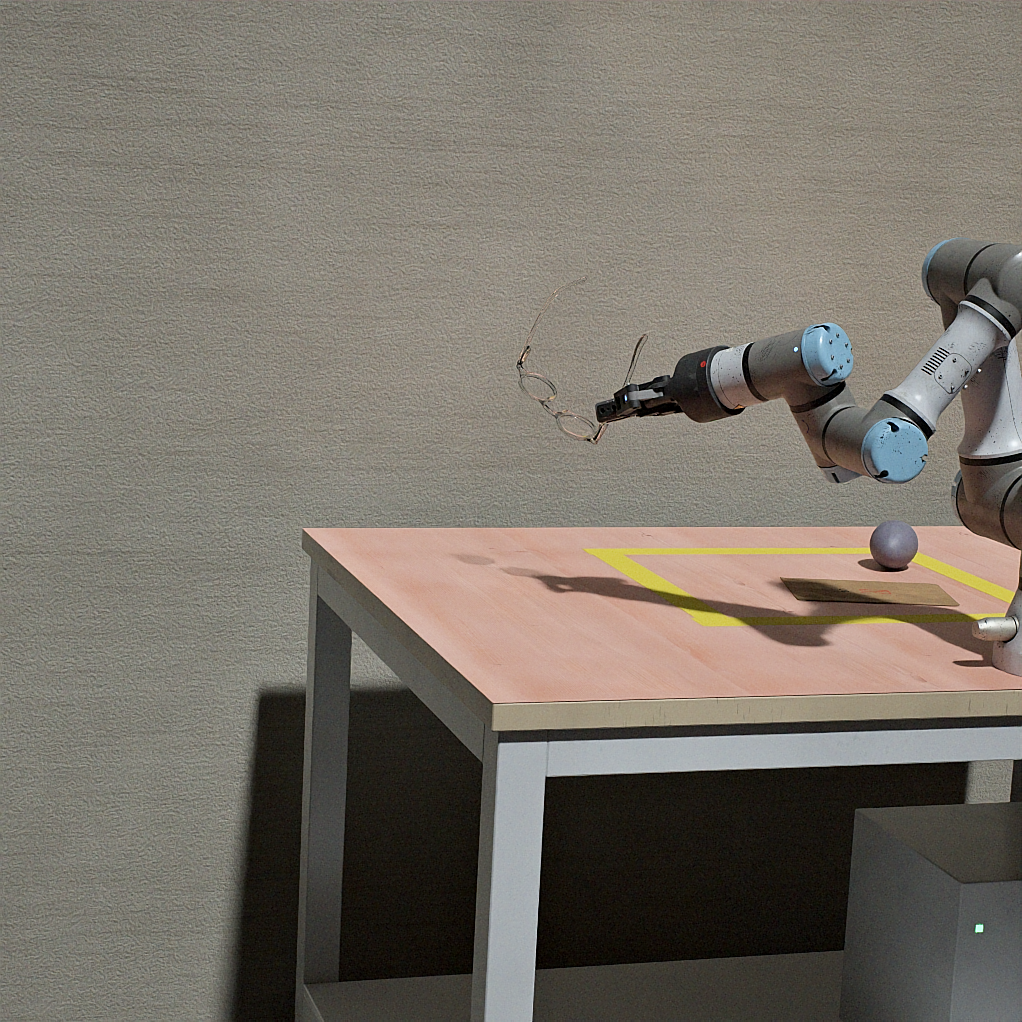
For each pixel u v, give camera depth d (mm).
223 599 3009
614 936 3258
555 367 3080
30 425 2898
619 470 3132
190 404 2950
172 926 3071
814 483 3218
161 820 3040
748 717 2099
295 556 3026
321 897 2883
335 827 2872
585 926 3243
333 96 2930
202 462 2969
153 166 2883
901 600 2573
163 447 2951
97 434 2924
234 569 3006
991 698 2170
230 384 2960
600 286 3077
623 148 3051
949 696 2156
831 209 3150
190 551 2985
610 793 3216
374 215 2973
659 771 2093
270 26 2892
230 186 2914
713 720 2089
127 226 2887
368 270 2984
